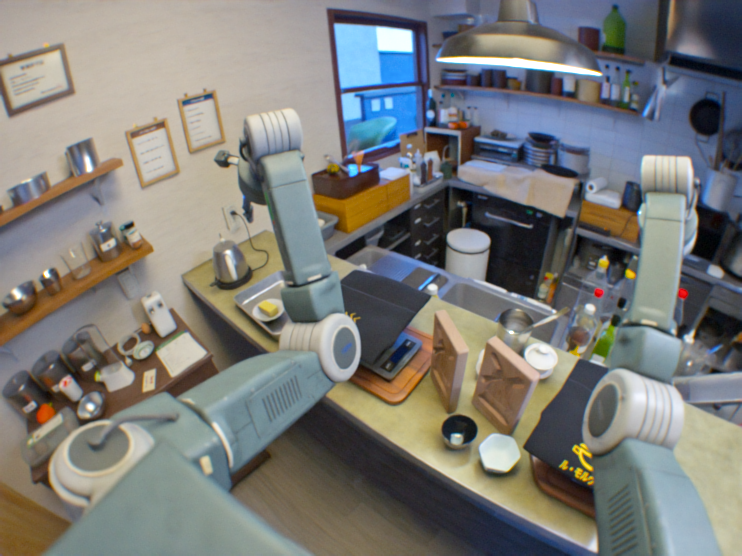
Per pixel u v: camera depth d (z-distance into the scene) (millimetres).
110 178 982
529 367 560
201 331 1544
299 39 1361
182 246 1331
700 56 820
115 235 975
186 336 1201
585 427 305
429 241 2398
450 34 2072
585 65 359
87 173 763
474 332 953
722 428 514
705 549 114
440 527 1269
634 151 1777
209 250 1447
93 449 178
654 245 294
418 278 1671
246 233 1579
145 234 1176
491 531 1210
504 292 1445
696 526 130
